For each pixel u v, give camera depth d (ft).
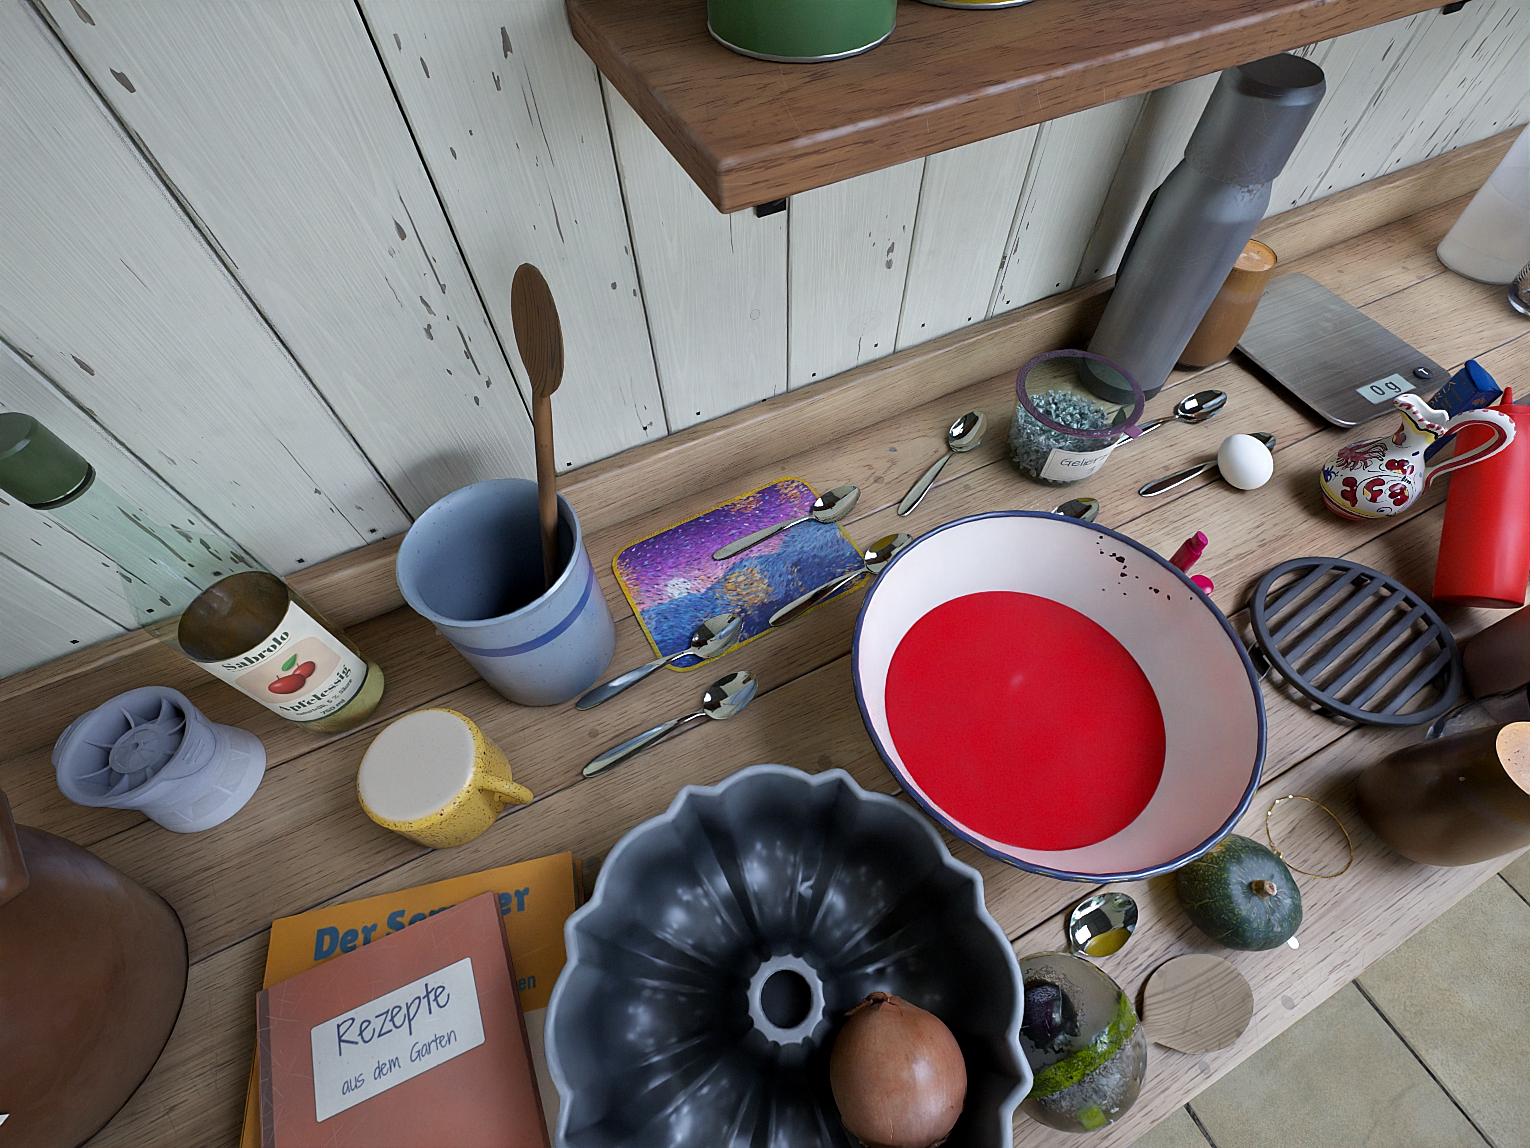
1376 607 2.019
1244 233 1.945
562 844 1.696
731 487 2.296
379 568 1.906
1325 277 2.853
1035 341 2.503
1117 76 1.057
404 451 1.753
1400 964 4.094
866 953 1.552
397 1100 1.324
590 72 1.313
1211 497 2.245
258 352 1.421
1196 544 1.831
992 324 2.369
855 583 2.083
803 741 1.827
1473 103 2.767
